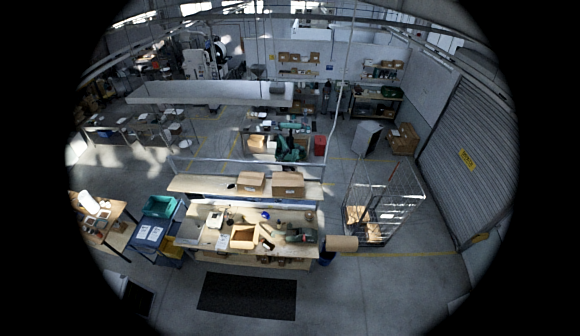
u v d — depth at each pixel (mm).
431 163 4468
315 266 3235
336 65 5981
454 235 3493
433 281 2984
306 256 2517
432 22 1454
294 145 3686
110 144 5156
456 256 3278
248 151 5061
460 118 3572
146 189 4296
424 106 4920
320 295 2899
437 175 4235
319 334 2497
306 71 6137
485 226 2761
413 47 5398
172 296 2761
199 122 6368
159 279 2930
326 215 3969
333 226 3793
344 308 2756
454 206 3614
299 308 2758
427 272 3107
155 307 2594
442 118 4121
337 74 6170
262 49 5770
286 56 5651
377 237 3109
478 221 2959
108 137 5358
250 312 2685
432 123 4576
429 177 4508
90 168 4687
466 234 3195
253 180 2347
